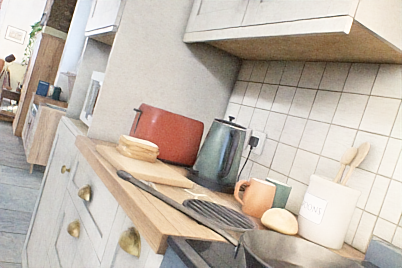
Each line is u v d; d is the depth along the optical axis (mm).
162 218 726
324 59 1234
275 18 1021
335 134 1147
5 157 4223
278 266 642
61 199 1476
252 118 1524
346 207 909
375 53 997
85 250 1059
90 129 1442
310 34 898
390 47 911
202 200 906
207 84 1635
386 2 844
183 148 1414
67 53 5233
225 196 1143
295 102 1329
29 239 1943
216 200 1044
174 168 1354
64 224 1372
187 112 1618
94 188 1156
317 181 934
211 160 1184
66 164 1590
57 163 1768
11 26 8840
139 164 1086
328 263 677
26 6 8914
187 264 574
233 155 1118
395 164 961
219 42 1492
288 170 1280
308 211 939
